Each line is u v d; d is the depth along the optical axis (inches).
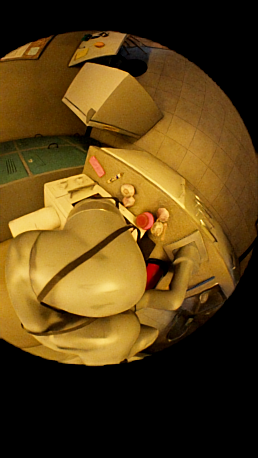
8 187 16.75
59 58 14.91
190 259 9.98
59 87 30.45
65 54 13.56
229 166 16.06
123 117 25.76
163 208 14.82
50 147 34.25
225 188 20.29
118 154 23.14
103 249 2.36
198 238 10.91
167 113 29.92
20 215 23.11
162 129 35.40
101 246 2.40
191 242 11.87
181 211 13.24
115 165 19.79
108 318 2.16
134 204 19.46
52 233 3.10
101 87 16.16
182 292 6.13
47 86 26.71
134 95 17.70
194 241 11.41
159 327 9.69
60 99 36.36
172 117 29.26
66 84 30.83
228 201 19.55
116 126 28.94
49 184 19.51
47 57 11.54
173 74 13.50
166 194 15.37
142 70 22.34
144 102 21.12
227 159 16.04
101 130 58.42
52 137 45.24
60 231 3.28
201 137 23.33
